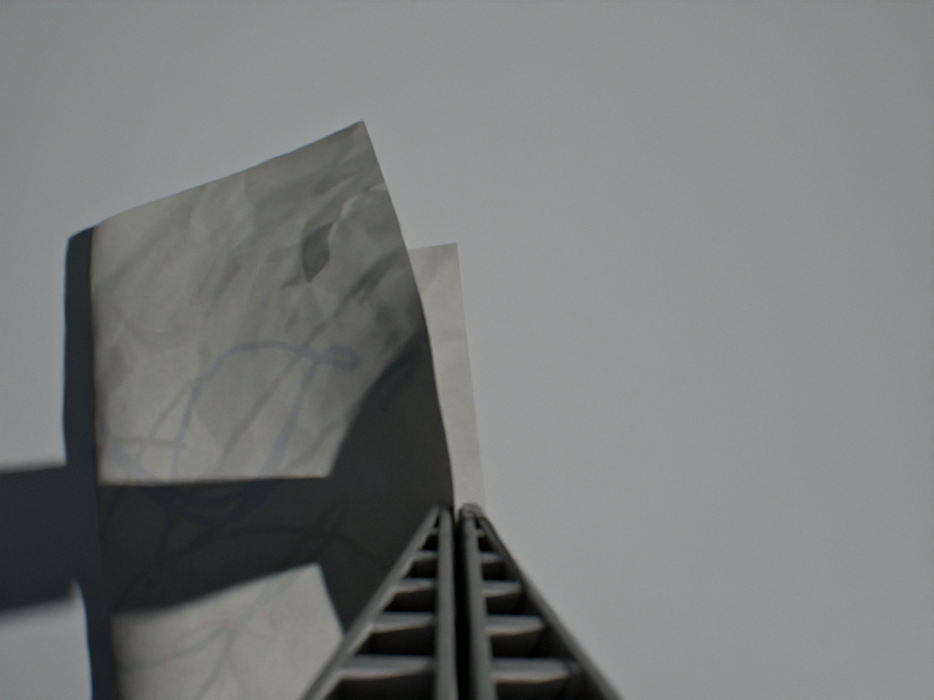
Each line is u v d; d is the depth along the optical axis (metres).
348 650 0.094
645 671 0.213
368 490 0.182
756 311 0.266
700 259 0.276
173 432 0.199
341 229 0.204
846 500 0.237
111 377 0.212
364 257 0.191
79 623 0.215
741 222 0.283
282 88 0.308
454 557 0.129
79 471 0.235
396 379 0.171
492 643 0.104
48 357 0.252
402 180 0.288
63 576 0.221
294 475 0.189
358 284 0.187
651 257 0.275
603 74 0.316
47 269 0.267
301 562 0.188
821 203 0.288
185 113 0.301
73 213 0.278
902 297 0.271
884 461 0.243
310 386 0.188
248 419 0.194
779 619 0.220
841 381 0.255
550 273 0.271
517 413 0.247
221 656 0.183
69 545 0.225
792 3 0.338
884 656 0.216
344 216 0.207
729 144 0.300
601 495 0.235
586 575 0.224
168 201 0.241
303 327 0.192
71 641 0.213
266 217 0.223
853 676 0.214
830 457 0.243
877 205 0.289
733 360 0.258
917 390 0.254
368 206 0.206
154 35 0.320
